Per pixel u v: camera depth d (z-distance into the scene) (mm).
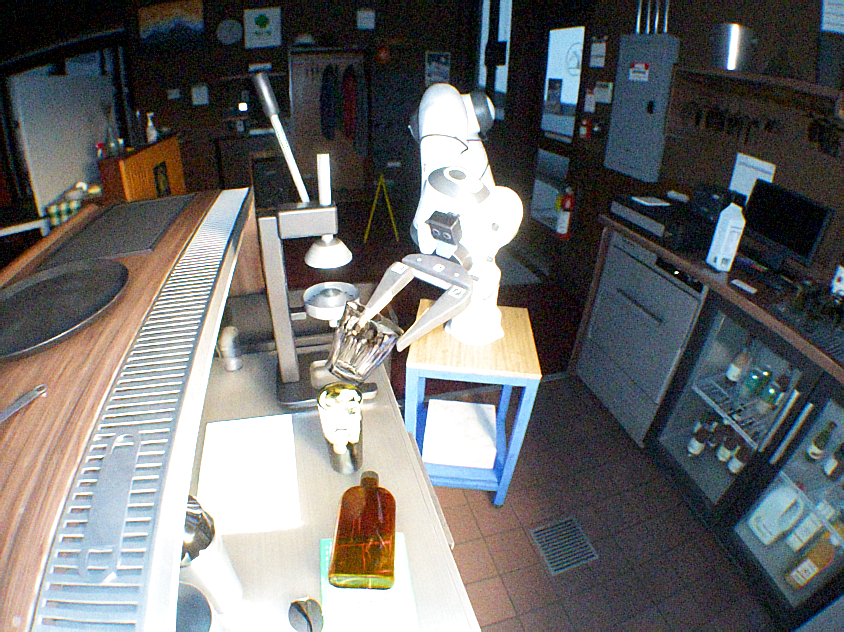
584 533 1365
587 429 1833
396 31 4081
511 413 1934
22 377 433
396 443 788
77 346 501
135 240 861
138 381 497
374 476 684
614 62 2121
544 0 2575
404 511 657
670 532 1325
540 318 2700
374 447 778
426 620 496
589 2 2139
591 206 2649
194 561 387
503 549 1331
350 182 4903
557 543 1338
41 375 441
